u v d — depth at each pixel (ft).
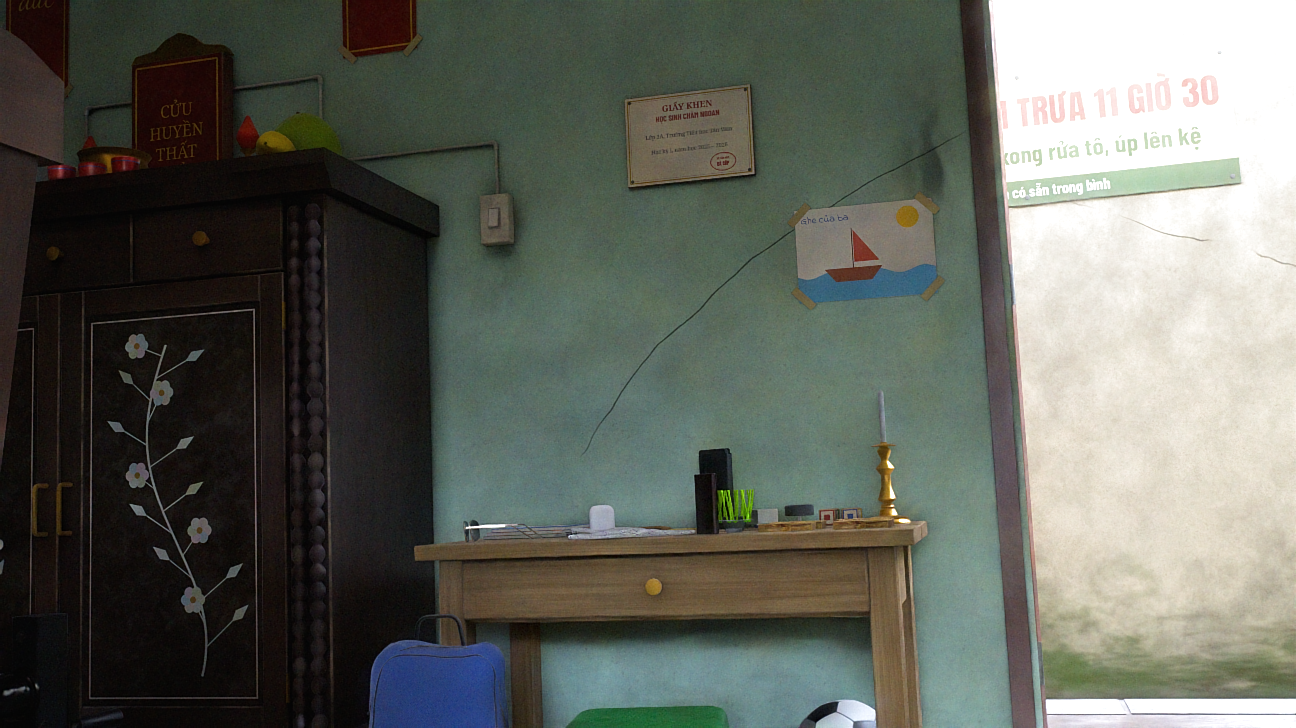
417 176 10.302
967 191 9.180
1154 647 12.198
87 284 8.984
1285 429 12.093
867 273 9.298
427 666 7.429
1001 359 8.990
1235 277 12.335
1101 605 12.354
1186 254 12.468
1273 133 12.374
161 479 8.705
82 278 8.999
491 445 9.916
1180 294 12.447
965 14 9.291
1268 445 12.117
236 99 10.802
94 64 11.204
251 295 8.643
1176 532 12.247
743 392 9.452
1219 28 12.595
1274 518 12.042
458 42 10.325
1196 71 12.603
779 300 9.451
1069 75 12.910
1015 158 12.965
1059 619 12.439
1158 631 12.203
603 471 9.666
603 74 9.979
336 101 10.557
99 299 8.947
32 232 9.145
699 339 9.576
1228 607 12.068
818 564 7.626
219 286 8.712
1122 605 12.306
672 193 9.742
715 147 9.647
